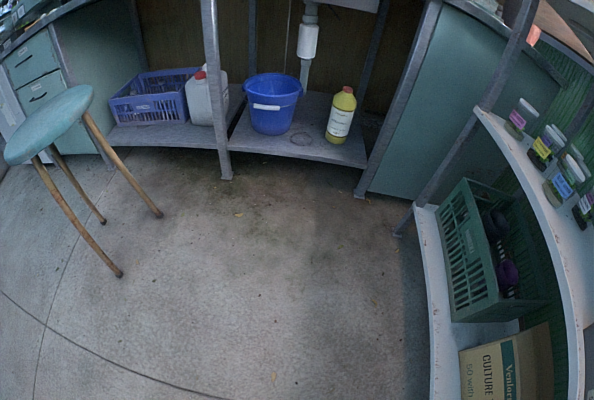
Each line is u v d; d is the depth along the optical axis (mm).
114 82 893
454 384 463
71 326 632
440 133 684
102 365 586
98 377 560
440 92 561
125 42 837
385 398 614
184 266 816
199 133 931
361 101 1168
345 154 912
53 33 381
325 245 902
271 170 1089
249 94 790
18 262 711
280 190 1029
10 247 741
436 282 628
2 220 816
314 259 868
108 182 1007
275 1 828
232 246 873
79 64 616
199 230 899
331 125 881
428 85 555
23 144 291
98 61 721
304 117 1034
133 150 1133
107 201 943
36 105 640
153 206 846
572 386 102
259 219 943
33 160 337
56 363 539
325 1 451
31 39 349
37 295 658
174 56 1102
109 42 728
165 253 836
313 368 668
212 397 598
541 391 240
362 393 625
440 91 558
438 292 611
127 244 840
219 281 799
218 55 595
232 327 721
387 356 691
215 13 473
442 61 476
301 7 846
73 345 596
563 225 244
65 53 490
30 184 980
